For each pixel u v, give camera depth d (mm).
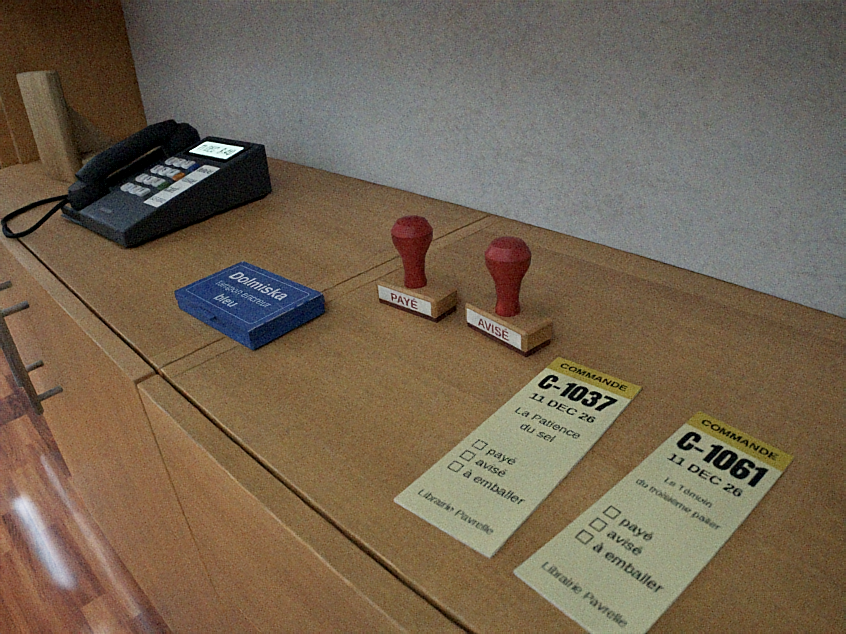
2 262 776
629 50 471
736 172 449
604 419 354
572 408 366
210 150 751
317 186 778
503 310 427
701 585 254
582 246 568
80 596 1294
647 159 500
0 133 1175
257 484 333
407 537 294
